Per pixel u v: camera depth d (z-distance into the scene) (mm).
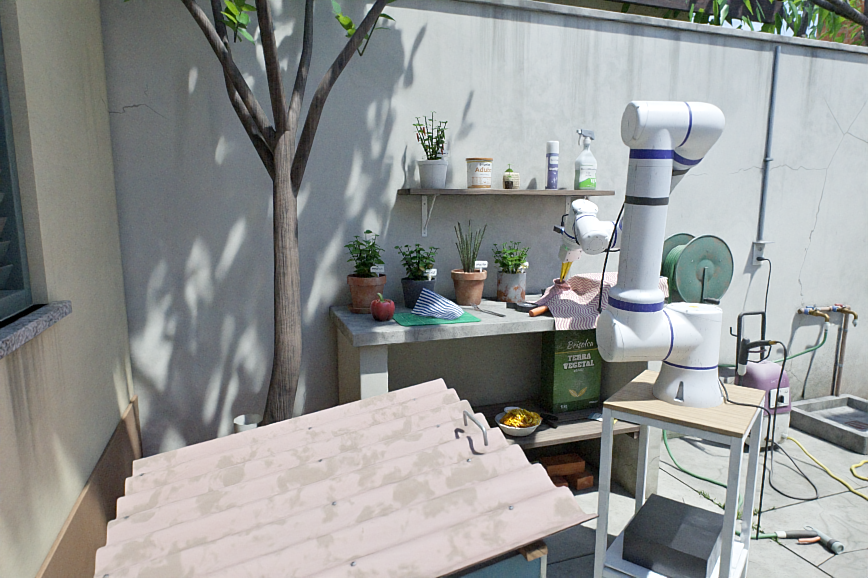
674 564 1677
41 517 1141
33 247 1228
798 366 3303
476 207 2473
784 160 3023
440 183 2237
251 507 1152
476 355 2585
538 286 2637
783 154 3014
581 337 2485
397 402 1625
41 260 1237
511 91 2444
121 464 1809
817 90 3025
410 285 2235
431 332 1930
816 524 2232
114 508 1687
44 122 1289
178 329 2144
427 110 2334
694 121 1475
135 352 2106
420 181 2262
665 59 2678
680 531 1759
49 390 1229
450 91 2354
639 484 2055
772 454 2704
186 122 2045
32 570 1079
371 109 2258
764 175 2992
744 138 2909
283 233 1746
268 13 1512
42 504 1150
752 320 3123
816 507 2357
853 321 3160
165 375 2154
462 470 1181
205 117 2063
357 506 1110
